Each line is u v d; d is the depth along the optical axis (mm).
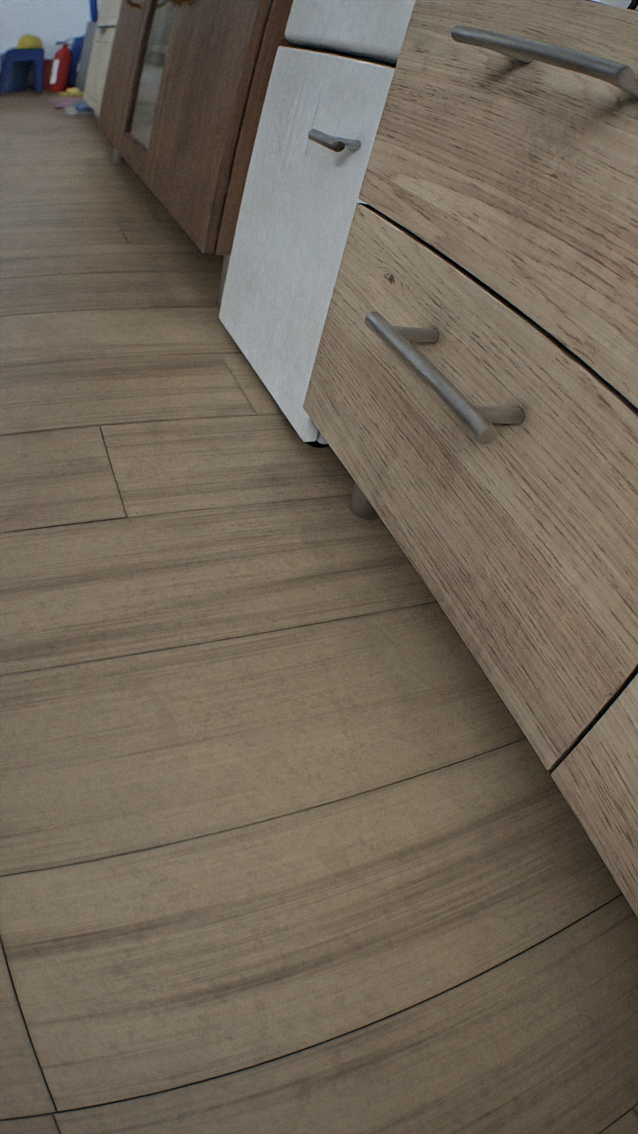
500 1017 357
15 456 635
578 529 354
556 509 367
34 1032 294
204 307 970
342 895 405
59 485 619
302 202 645
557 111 299
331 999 352
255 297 781
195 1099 289
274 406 800
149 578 562
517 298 365
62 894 361
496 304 381
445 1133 294
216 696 495
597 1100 314
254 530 634
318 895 402
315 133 527
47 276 963
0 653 473
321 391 593
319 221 621
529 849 454
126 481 644
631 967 392
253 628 550
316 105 587
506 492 402
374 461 531
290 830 431
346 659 549
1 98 2762
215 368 838
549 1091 319
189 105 864
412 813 460
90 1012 313
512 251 359
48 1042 292
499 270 373
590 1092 319
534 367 364
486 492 419
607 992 376
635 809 331
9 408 690
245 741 474
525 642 403
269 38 659
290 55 616
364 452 543
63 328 843
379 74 485
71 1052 291
